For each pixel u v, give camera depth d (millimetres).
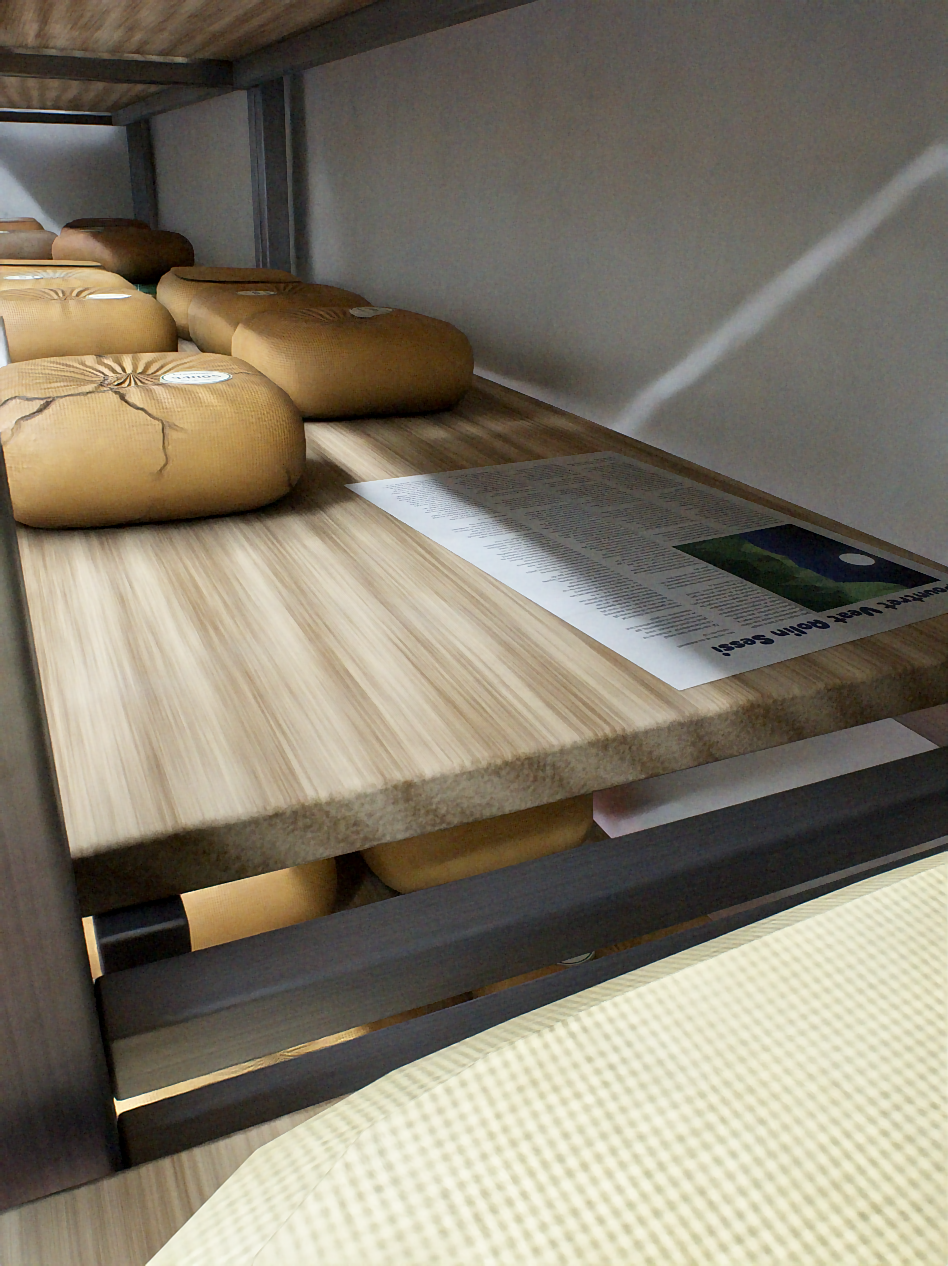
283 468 521
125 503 490
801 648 399
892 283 544
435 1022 255
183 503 503
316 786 299
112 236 1593
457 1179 93
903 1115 100
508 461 656
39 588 434
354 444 686
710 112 655
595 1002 123
